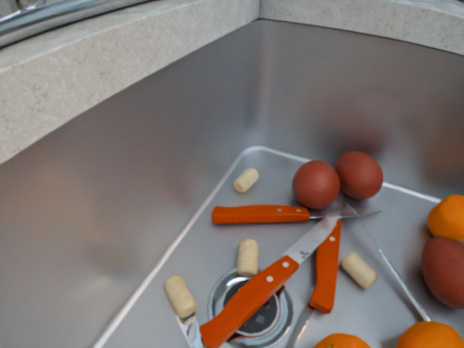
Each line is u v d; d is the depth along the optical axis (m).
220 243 0.313
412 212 0.345
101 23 0.154
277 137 0.428
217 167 0.367
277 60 0.353
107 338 0.233
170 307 0.257
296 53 0.336
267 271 0.267
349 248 0.306
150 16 0.167
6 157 0.114
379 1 0.256
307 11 0.296
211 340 0.217
